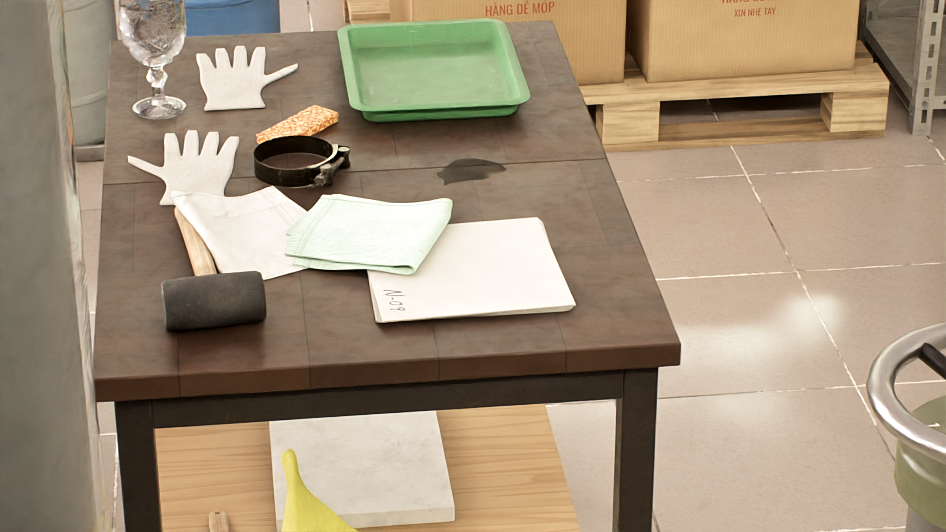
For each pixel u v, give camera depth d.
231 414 2.476
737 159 4.748
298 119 2.965
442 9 4.625
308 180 2.818
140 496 2.512
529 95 2.994
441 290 2.566
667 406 3.881
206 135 2.955
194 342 2.481
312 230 2.677
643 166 4.718
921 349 1.351
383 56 3.178
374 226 2.675
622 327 2.509
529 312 2.535
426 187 2.820
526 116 3.008
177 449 3.359
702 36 4.738
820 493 3.647
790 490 3.654
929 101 4.809
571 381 2.508
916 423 1.267
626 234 2.706
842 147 4.797
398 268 2.604
